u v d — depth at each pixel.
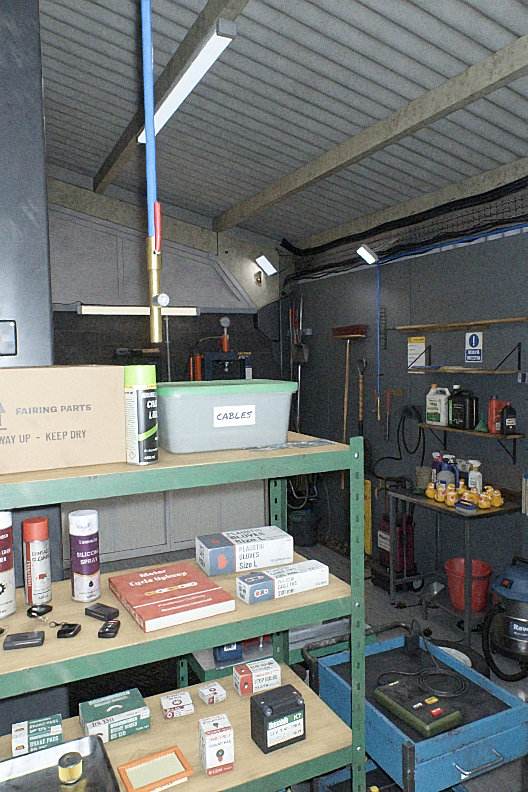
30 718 1.633
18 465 1.151
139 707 1.497
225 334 5.808
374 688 1.657
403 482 4.350
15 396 1.142
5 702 1.603
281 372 6.399
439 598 3.913
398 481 4.333
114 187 5.671
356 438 1.363
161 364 5.628
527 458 3.697
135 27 3.142
